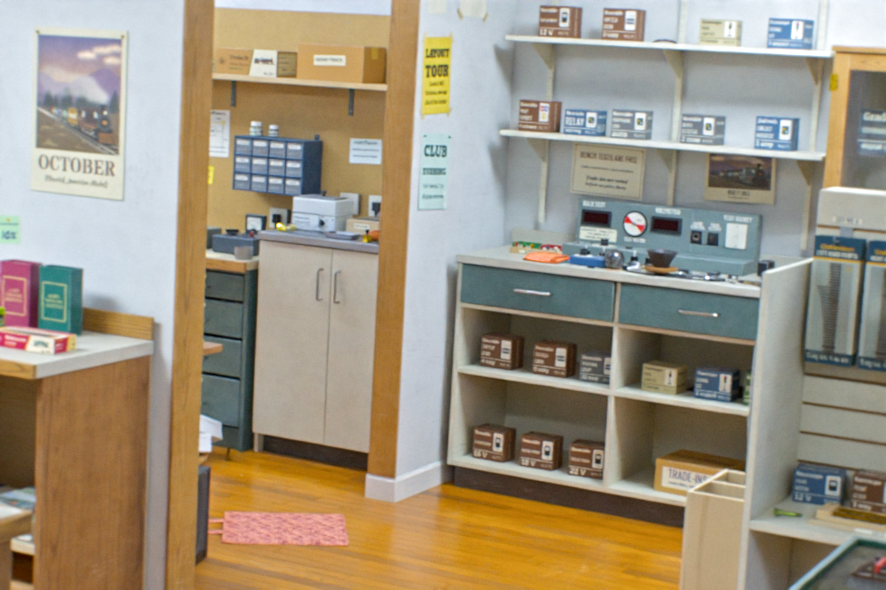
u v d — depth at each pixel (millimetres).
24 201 4515
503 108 6842
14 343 4111
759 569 4298
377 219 6982
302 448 6996
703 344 6594
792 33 6155
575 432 6882
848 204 4353
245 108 7460
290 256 6861
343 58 6993
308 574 5479
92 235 4421
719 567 4493
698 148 6308
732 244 6430
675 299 6133
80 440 4138
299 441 7000
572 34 6574
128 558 4359
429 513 6272
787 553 4509
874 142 5978
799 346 4385
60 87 4417
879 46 6200
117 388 4241
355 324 6751
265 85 7400
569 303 6327
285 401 6941
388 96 6230
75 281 4314
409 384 6413
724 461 6339
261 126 7431
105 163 4374
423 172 6316
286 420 6948
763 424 4186
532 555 5820
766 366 4153
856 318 4333
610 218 6645
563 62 6778
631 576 5646
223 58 7266
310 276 6826
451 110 6449
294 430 6935
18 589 4186
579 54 6743
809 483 4366
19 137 4501
